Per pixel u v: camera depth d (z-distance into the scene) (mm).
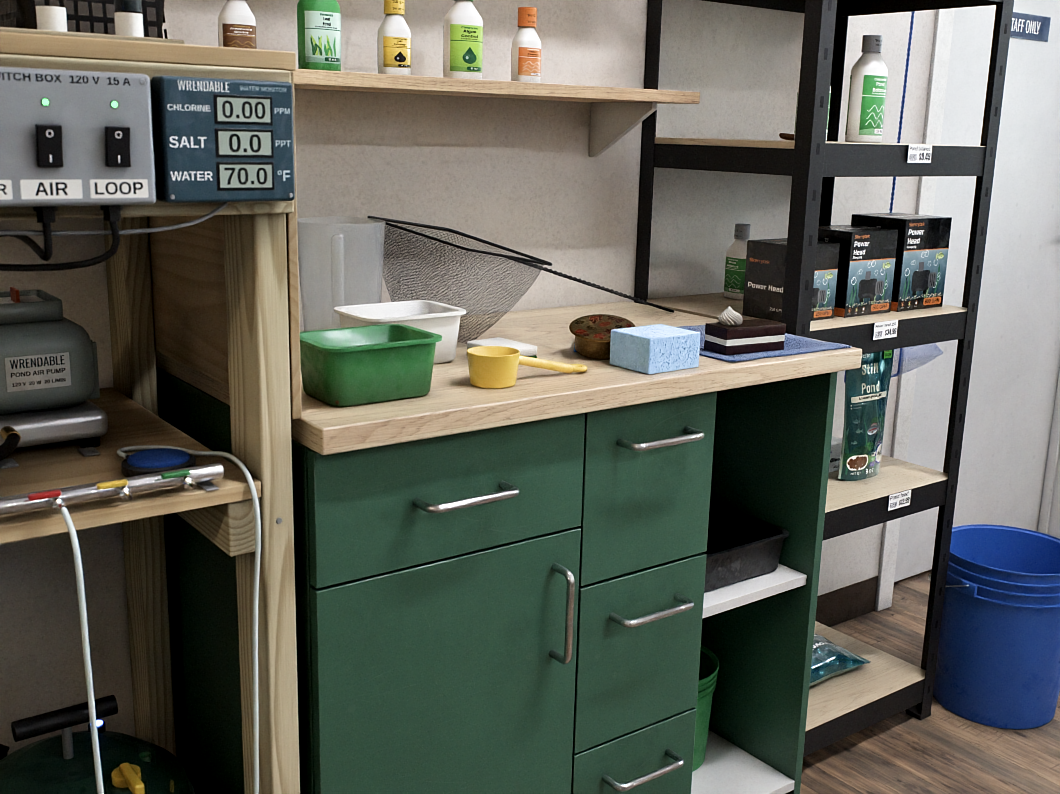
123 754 1427
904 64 2629
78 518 1134
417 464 1360
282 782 1344
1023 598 2335
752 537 1992
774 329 1741
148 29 1293
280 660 1309
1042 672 2386
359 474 1313
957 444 2313
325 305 1855
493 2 1932
